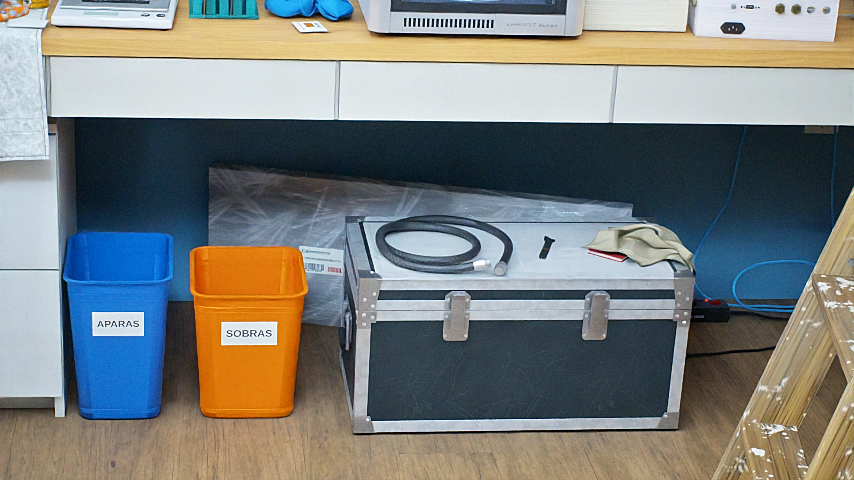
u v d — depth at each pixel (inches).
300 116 125.44
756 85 129.07
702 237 161.14
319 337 151.28
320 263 151.50
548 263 135.06
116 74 122.59
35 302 130.89
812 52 128.39
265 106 124.83
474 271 132.80
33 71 121.15
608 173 157.61
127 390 134.43
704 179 159.04
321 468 130.23
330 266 151.47
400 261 132.37
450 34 127.11
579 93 127.52
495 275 132.21
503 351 134.15
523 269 133.68
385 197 148.65
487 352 134.01
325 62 124.22
